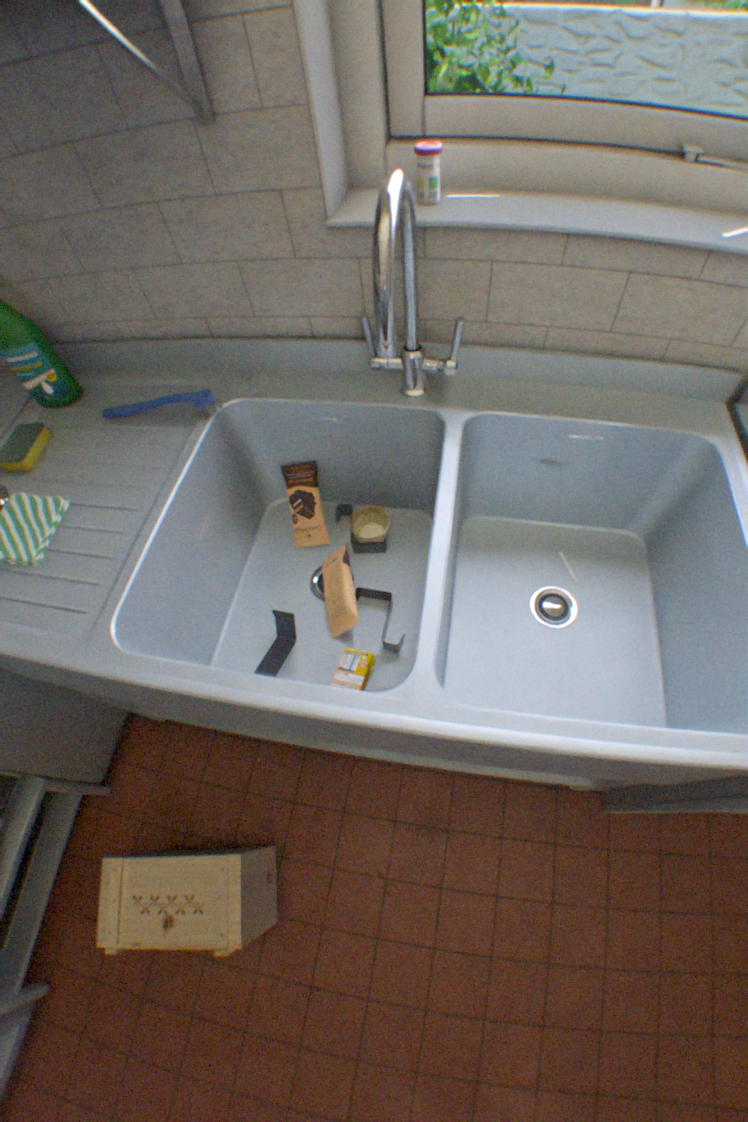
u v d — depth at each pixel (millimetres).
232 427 823
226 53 423
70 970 1029
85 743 1141
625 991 956
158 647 675
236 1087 893
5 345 695
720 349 651
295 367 813
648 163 549
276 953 1056
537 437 758
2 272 704
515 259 601
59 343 844
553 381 752
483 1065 900
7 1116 857
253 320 754
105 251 662
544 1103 845
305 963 1042
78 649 560
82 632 579
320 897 1123
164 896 904
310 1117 857
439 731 485
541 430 743
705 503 698
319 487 971
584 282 610
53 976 1019
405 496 951
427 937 1061
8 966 942
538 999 968
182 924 875
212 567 814
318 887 1135
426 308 691
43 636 572
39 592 616
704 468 706
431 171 554
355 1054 929
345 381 792
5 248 661
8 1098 874
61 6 386
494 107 551
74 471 737
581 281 610
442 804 1226
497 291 647
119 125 495
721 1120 791
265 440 871
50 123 491
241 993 1008
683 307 609
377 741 654
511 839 1168
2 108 474
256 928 947
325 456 885
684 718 675
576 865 1121
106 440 770
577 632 822
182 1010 986
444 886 1121
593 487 835
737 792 600
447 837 1182
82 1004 986
